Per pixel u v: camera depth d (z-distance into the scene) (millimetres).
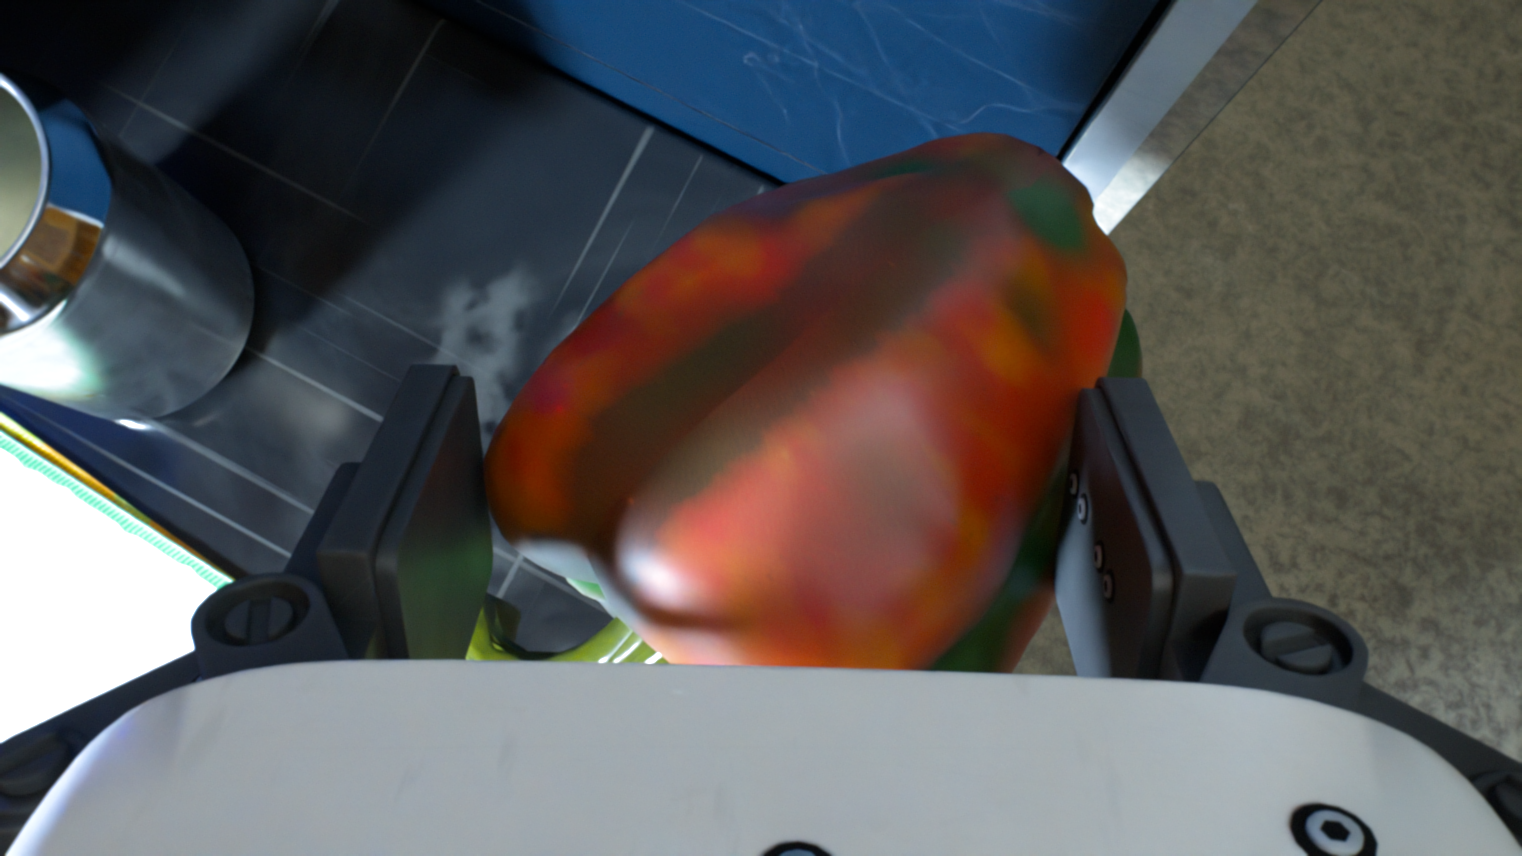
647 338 152
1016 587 166
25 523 372
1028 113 279
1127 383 155
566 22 362
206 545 373
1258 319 1276
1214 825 83
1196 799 85
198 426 380
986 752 88
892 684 93
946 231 158
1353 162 1304
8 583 369
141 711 92
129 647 366
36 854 82
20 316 282
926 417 148
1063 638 1222
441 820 83
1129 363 185
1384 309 1277
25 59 400
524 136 395
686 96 369
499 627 199
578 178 393
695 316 152
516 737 89
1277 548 1236
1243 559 139
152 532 372
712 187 392
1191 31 225
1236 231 1292
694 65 345
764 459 144
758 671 94
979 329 152
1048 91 266
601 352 153
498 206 391
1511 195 1297
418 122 396
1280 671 116
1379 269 1285
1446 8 1333
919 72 286
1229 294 1281
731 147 389
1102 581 146
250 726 90
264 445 379
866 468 145
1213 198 1298
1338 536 1238
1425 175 1302
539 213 391
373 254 389
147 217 309
